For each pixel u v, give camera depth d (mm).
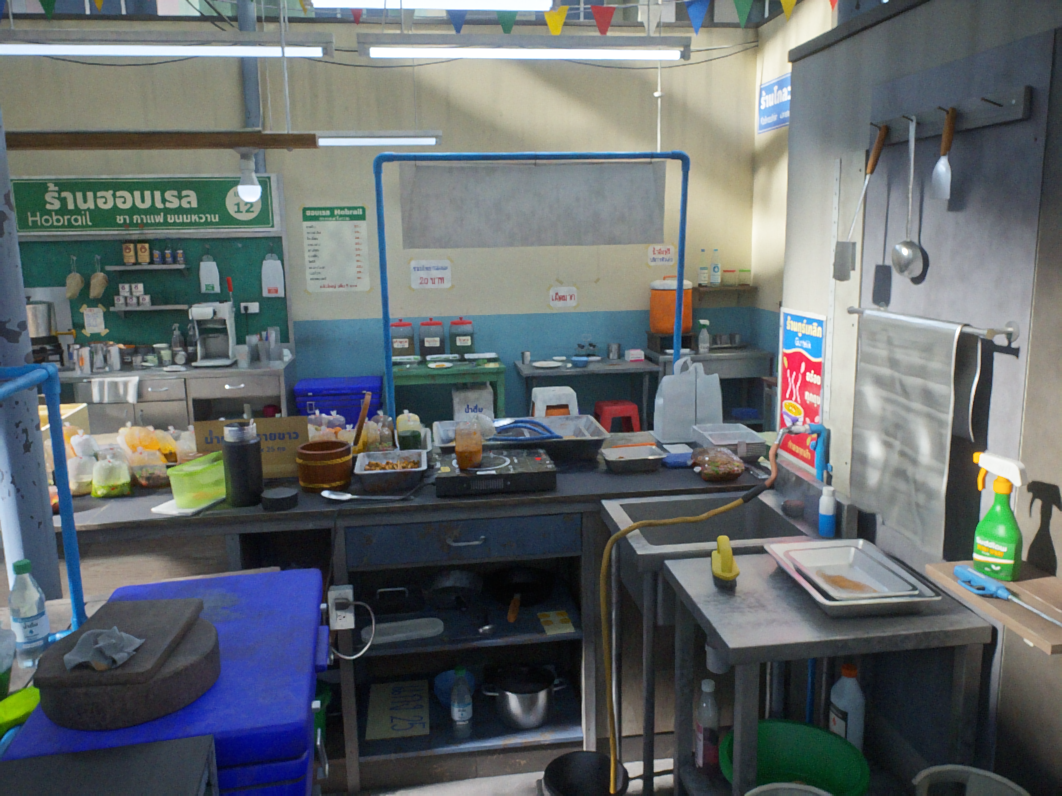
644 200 3165
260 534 2984
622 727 2796
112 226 6041
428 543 2589
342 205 6367
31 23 5879
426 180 3038
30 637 1772
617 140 6555
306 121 6230
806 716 2624
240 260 6208
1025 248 1652
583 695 2758
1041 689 1665
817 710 2649
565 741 2773
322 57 6168
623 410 6286
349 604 2523
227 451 2522
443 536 2591
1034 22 1607
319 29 6132
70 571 1859
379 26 6182
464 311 6629
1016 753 1745
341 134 5421
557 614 2849
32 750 1346
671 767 2799
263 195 6140
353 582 3060
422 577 3131
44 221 5976
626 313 6805
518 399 6811
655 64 6493
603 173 3115
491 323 6674
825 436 2453
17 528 2264
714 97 6597
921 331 1850
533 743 2758
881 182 2149
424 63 6268
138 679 1389
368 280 6488
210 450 2761
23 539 2272
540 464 2705
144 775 1244
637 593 2362
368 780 2711
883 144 2075
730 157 6697
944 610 1843
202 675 1490
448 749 2722
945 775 1697
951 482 1917
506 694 2813
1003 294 1719
